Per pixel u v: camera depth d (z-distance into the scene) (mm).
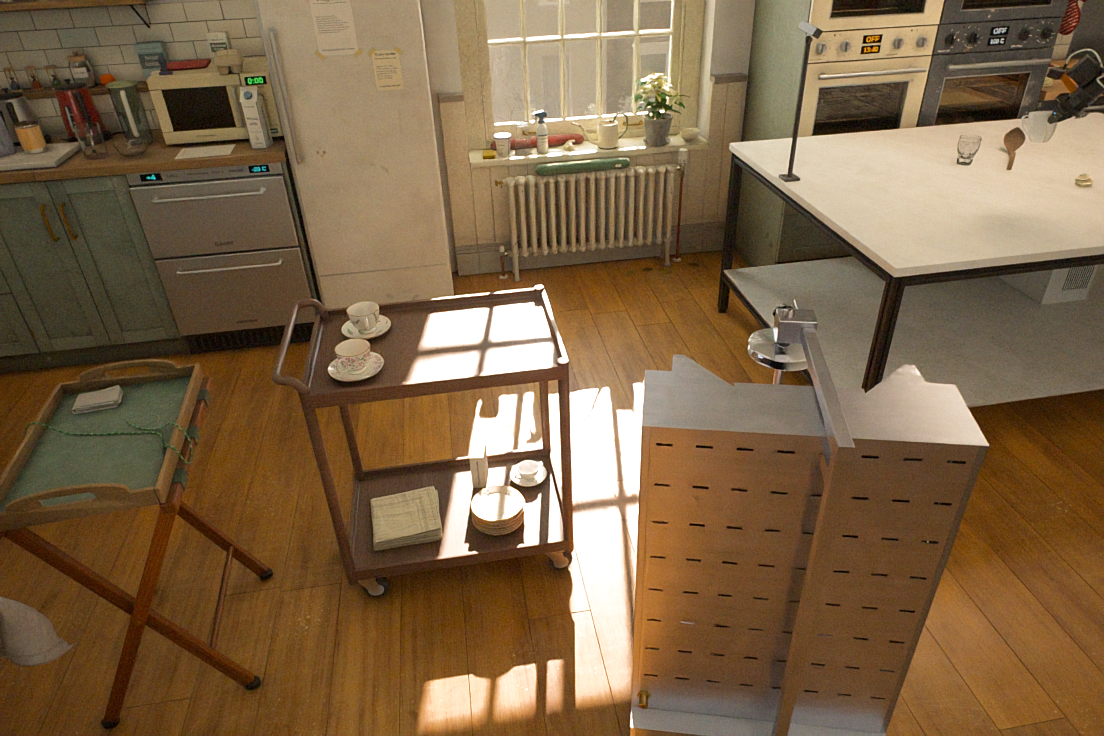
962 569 2214
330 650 2044
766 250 3800
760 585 1413
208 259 3149
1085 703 1844
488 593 2194
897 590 1372
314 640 2073
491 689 1928
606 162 3739
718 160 3952
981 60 3320
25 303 3142
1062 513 2395
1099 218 2370
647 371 1391
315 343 1994
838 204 2545
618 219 3931
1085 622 2044
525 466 2444
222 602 2000
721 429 1235
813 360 1344
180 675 1992
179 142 3071
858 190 2654
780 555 1365
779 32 3388
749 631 1487
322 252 3242
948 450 1192
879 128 3611
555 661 1992
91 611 2183
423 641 2059
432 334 2037
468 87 3725
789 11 3272
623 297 3764
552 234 3869
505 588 2207
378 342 2010
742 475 1277
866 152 3024
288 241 3165
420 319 2112
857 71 3253
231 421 2965
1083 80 2210
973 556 2255
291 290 3284
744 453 1251
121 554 2372
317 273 3287
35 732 1866
